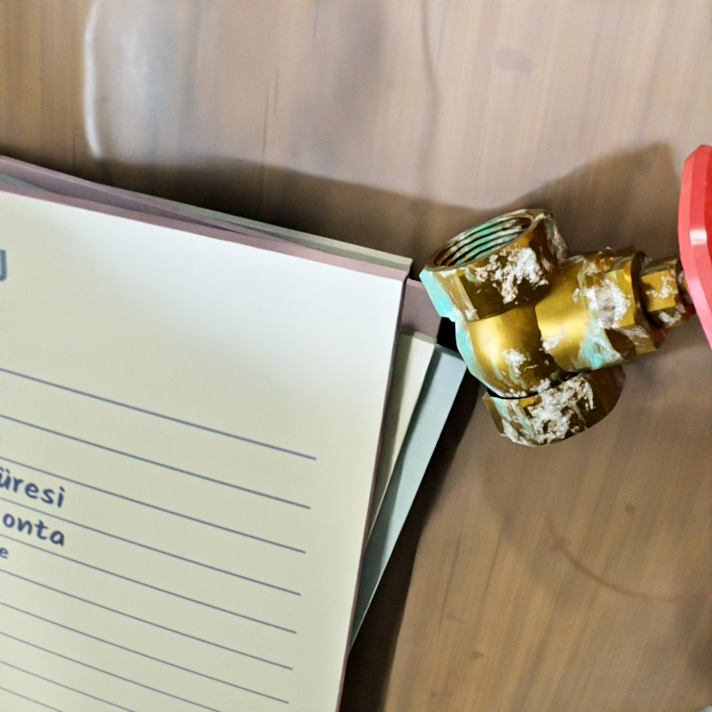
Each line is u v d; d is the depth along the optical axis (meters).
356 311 0.253
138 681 0.350
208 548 0.307
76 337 0.283
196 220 0.270
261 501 0.291
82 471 0.307
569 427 0.239
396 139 0.252
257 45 0.250
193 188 0.274
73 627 0.346
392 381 0.267
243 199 0.272
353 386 0.264
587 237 0.250
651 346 0.225
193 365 0.275
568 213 0.248
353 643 0.339
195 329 0.270
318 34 0.245
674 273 0.217
